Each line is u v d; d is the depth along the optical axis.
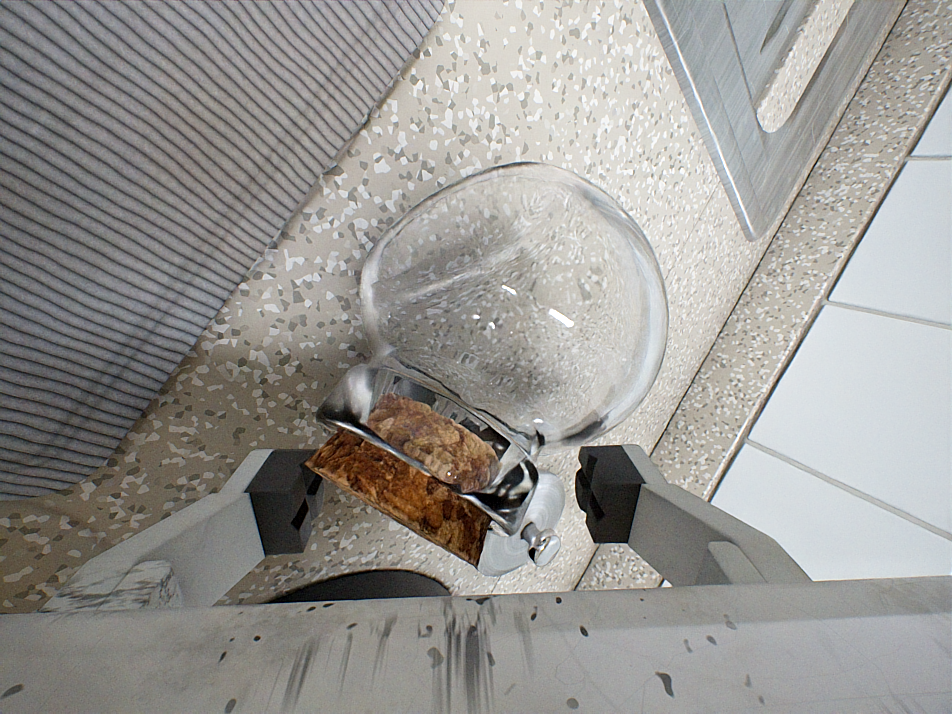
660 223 0.208
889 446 0.221
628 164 0.179
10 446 0.090
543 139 0.148
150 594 0.059
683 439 0.288
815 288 0.264
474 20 0.119
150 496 0.113
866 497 0.223
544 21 0.132
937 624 0.050
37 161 0.078
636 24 0.154
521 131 0.141
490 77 0.128
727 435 0.271
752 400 0.267
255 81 0.092
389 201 0.123
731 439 0.268
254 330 0.114
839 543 0.222
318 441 0.138
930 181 0.247
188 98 0.087
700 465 0.276
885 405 0.228
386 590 0.166
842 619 0.050
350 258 0.122
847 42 0.250
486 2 0.119
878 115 0.272
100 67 0.078
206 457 0.119
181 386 0.108
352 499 0.155
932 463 0.209
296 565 0.151
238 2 0.086
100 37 0.077
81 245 0.085
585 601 0.053
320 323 0.124
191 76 0.086
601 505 0.089
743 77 0.201
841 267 0.265
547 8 0.131
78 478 0.099
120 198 0.086
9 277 0.081
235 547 0.080
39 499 0.099
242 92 0.092
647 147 0.182
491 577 0.233
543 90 0.141
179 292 0.098
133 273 0.092
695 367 0.294
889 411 0.226
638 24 0.155
